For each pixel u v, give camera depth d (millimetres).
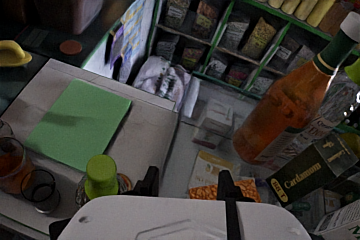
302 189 370
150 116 656
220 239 85
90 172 262
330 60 286
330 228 364
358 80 334
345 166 329
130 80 1595
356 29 246
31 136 523
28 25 732
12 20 728
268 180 434
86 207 103
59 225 120
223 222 95
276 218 100
